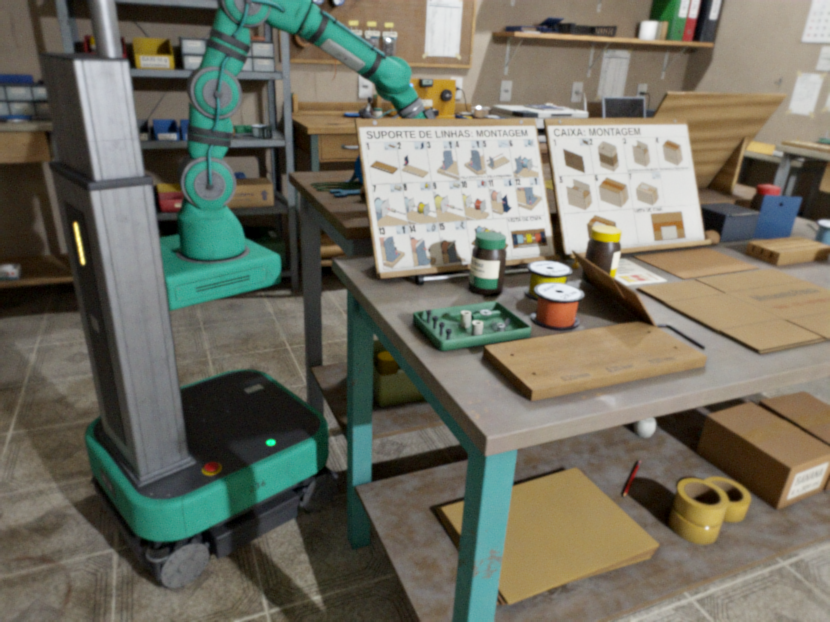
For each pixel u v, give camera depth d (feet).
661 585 4.234
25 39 8.945
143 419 4.562
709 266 4.598
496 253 3.777
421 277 3.971
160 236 9.972
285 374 8.045
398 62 4.917
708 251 4.948
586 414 2.679
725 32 12.645
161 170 10.345
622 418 2.770
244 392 5.991
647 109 13.177
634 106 12.567
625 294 3.522
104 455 5.025
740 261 4.744
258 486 5.035
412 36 10.998
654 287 4.095
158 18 9.469
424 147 4.219
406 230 4.124
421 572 4.241
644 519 4.821
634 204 4.851
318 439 5.377
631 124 4.904
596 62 12.739
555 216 5.145
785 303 3.934
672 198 4.999
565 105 12.862
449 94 11.013
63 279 9.184
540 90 12.496
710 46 12.659
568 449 5.615
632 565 4.385
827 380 8.574
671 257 4.759
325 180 5.872
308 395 7.023
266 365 8.240
